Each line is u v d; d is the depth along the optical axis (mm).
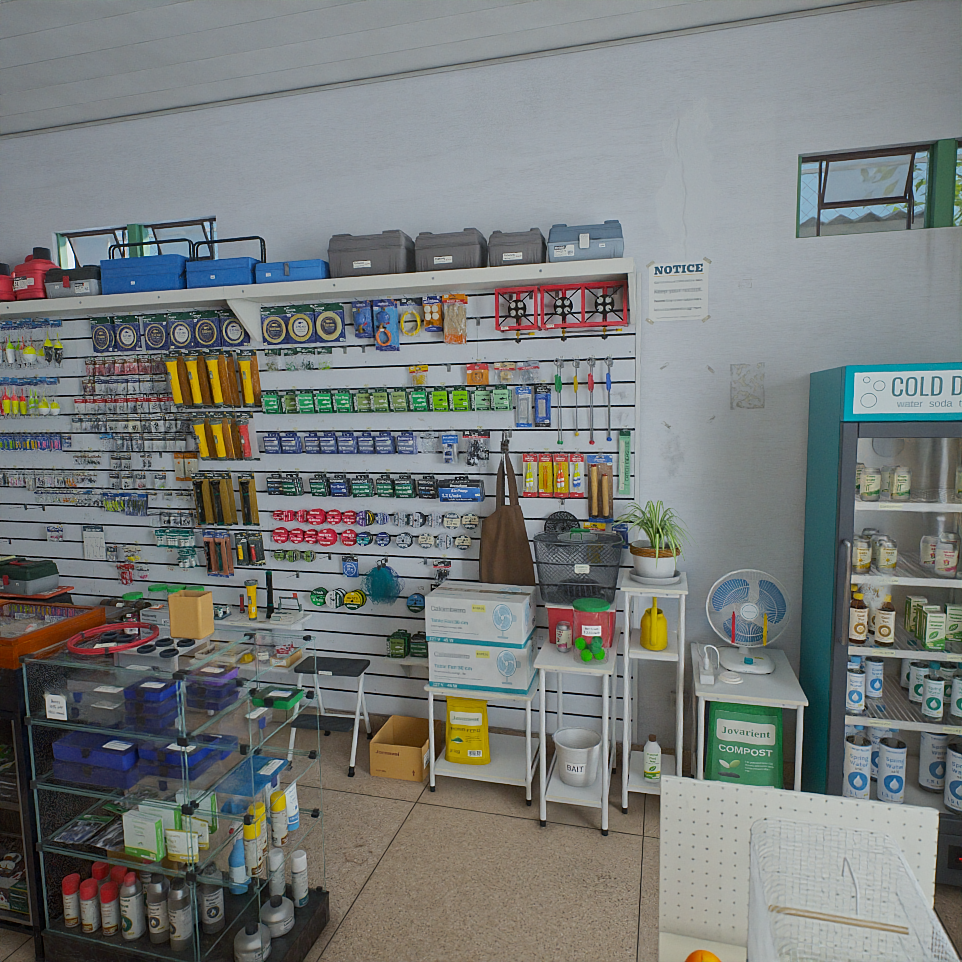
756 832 1267
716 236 3005
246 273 3321
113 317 3880
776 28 2857
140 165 3734
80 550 4108
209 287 3387
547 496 3287
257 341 3639
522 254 2963
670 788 1301
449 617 3037
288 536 3704
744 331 3017
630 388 3153
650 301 3107
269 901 2191
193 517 3867
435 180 3310
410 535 3508
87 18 2793
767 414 3028
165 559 3950
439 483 3287
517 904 2421
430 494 3392
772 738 2688
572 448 3255
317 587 3704
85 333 3927
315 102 3429
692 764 3194
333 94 3399
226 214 3628
